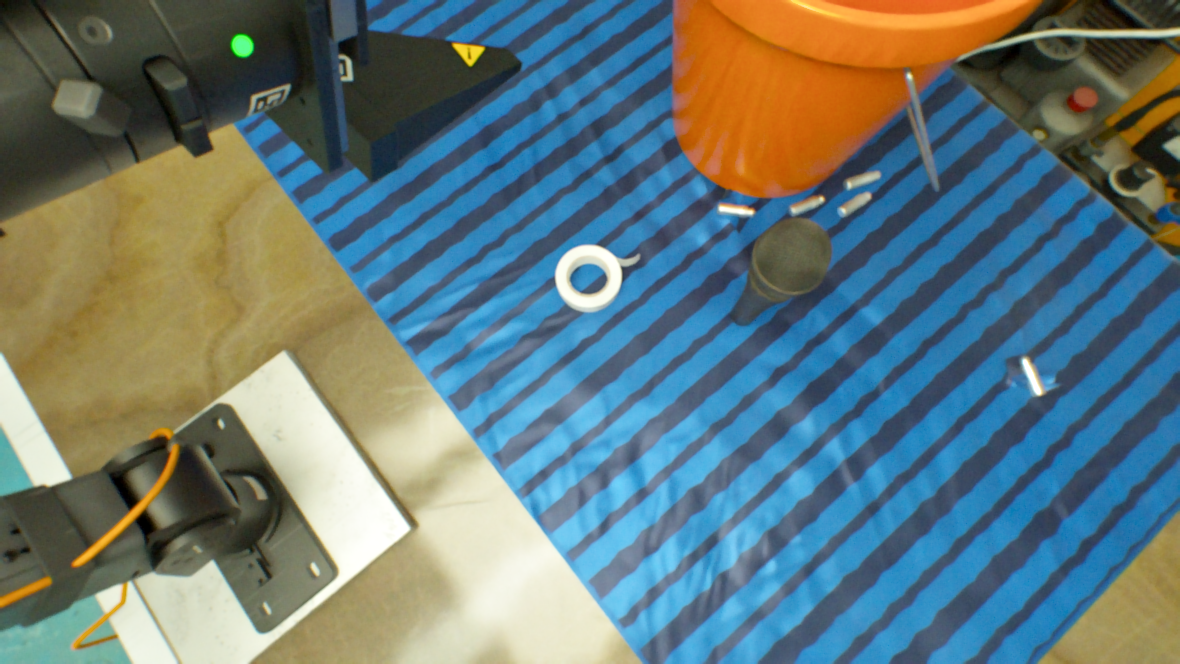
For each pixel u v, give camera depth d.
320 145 0.214
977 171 0.601
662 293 0.572
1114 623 0.492
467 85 0.262
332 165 0.221
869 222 0.588
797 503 0.520
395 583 0.509
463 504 0.525
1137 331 0.555
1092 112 1.013
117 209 0.605
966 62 1.136
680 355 0.556
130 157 0.165
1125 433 0.531
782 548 0.510
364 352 0.562
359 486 0.516
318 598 0.493
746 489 0.523
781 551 0.510
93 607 1.316
